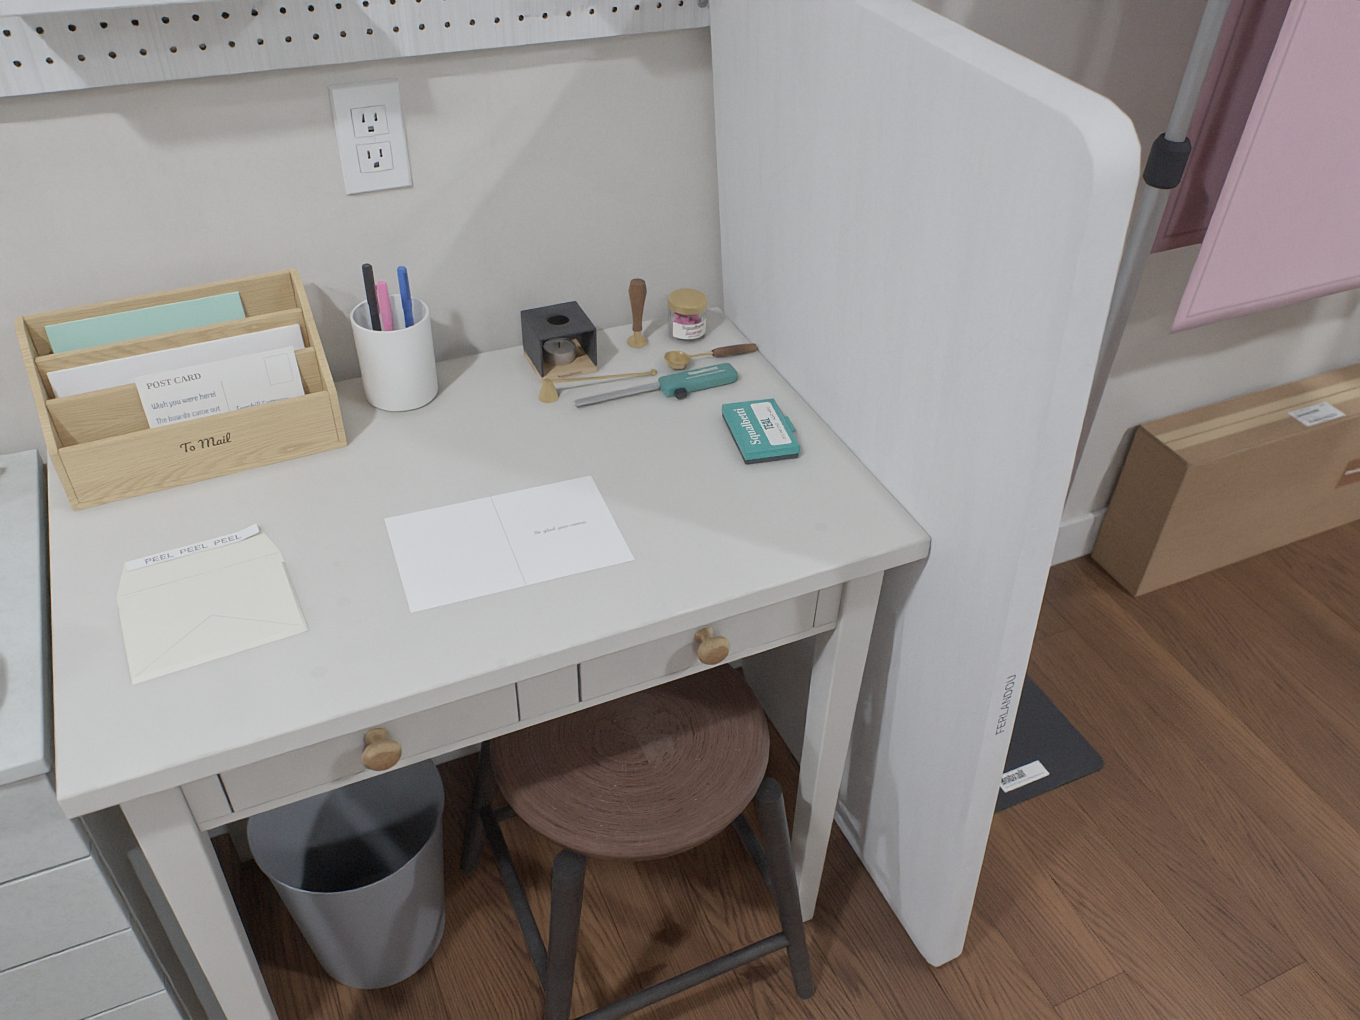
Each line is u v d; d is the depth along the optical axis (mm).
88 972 1057
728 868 1655
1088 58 1481
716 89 1229
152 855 948
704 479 1164
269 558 1044
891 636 1284
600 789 1218
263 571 1024
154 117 1048
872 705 1412
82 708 900
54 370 1075
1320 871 1691
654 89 1245
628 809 1199
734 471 1176
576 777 1229
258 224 1150
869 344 1095
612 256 1355
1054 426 874
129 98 1030
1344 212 1368
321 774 985
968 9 1355
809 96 1042
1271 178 1270
